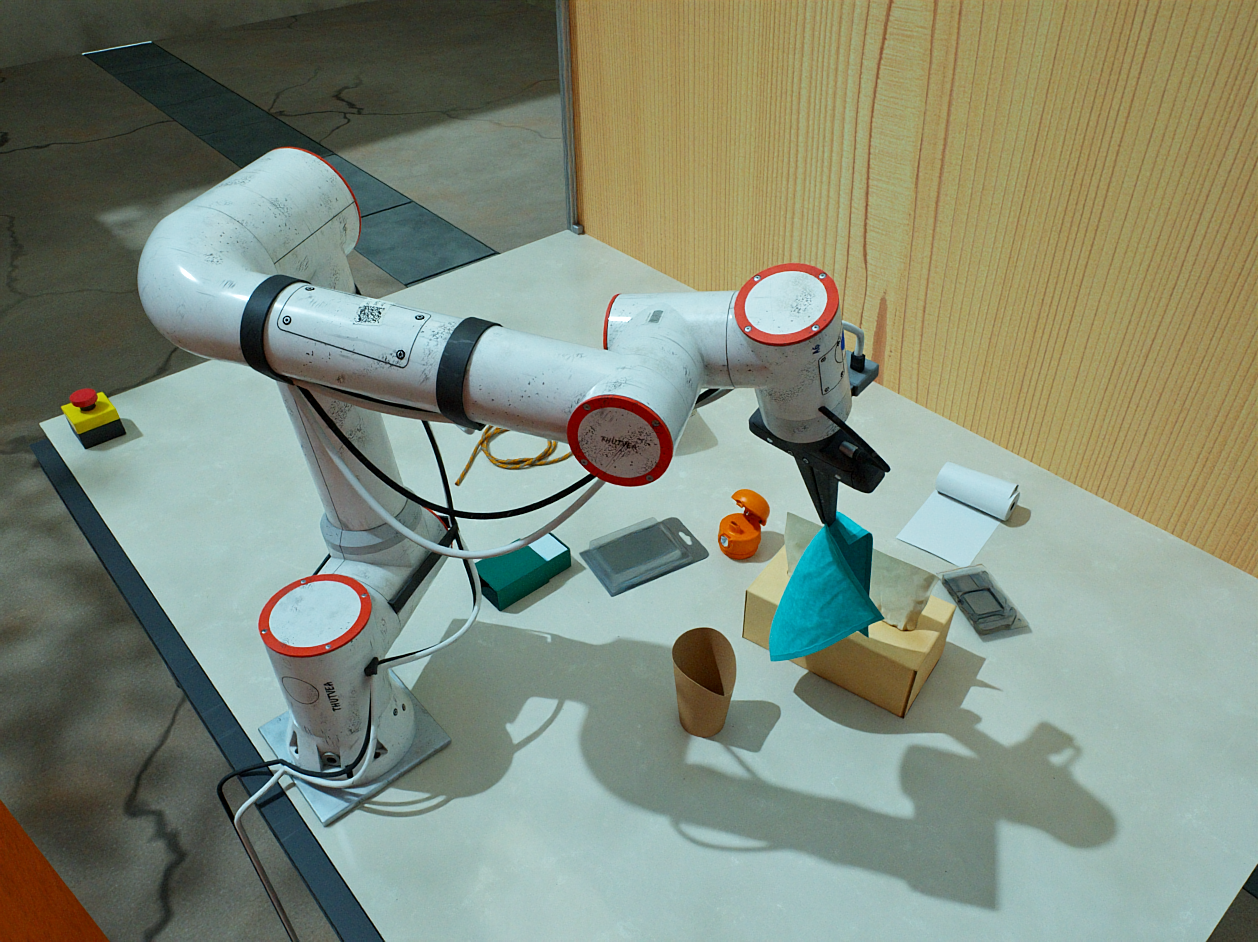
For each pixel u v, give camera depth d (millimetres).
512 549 800
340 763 1068
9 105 5090
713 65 1702
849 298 1693
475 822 1056
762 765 1111
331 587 1031
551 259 2119
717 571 1358
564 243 2181
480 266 2094
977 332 1520
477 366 694
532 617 1292
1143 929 961
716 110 1743
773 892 992
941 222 1484
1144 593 1321
